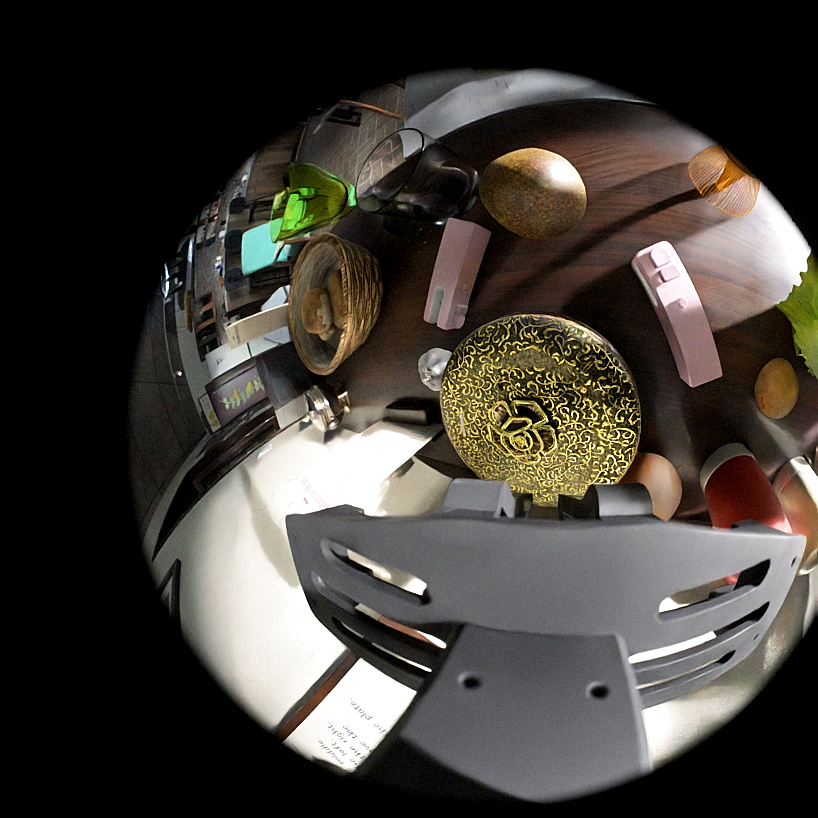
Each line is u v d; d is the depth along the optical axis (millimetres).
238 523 241
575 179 57
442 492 329
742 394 103
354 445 279
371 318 238
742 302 68
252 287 1141
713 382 119
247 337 288
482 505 67
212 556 139
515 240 139
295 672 66
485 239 143
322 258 201
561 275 143
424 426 296
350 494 186
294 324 290
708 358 96
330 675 80
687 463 166
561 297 154
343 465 235
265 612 116
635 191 67
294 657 83
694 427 147
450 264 149
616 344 154
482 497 68
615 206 85
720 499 112
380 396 358
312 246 152
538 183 59
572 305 154
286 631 109
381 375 325
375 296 216
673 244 81
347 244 154
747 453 106
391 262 200
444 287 164
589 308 149
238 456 1091
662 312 105
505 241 143
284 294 846
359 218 170
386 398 351
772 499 61
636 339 142
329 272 242
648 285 101
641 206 74
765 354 72
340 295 217
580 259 128
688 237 69
